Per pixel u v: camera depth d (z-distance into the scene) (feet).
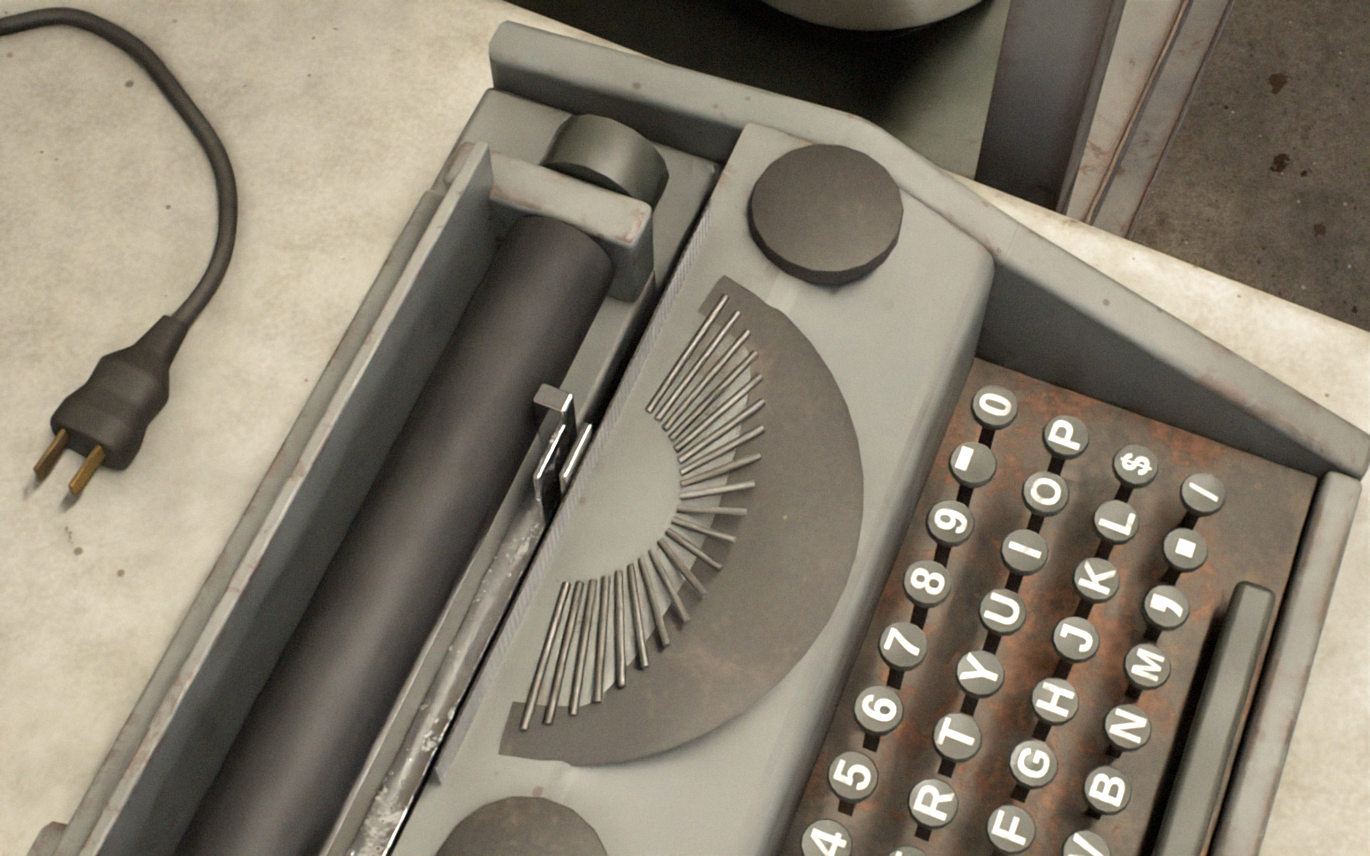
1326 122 5.336
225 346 2.147
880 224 1.809
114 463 2.054
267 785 1.511
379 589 1.585
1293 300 5.082
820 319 1.807
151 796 1.503
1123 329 1.949
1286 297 5.086
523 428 1.684
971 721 1.747
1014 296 1.967
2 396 2.119
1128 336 1.953
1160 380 1.989
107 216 2.224
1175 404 2.015
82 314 2.166
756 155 1.868
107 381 2.060
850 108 3.114
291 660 1.568
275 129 2.278
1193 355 1.964
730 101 1.923
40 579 2.022
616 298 1.843
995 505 2.007
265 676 1.649
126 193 2.238
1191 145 5.303
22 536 2.044
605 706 1.619
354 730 1.548
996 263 1.933
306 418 1.786
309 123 2.282
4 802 1.916
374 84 2.307
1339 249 5.152
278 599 1.617
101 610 2.007
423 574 1.603
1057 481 1.855
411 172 2.250
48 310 2.168
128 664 1.980
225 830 1.496
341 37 2.338
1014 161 2.372
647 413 1.743
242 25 2.347
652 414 1.743
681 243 1.925
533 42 1.979
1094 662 1.929
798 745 1.693
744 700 1.621
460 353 1.690
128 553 2.035
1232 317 2.160
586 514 1.699
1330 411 2.005
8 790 1.921
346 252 2.201
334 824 1.541
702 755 1.646
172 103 2.295
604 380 1.812
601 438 1.700
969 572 1.973
